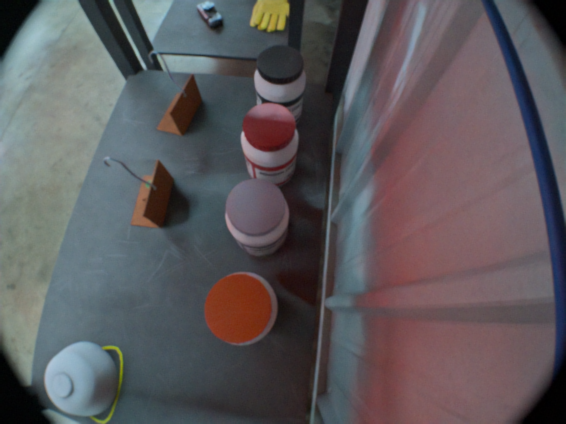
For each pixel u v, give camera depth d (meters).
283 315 0.447
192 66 1.029
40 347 0.411
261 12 0.817
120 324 0.434
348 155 0.729
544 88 0.135
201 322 0.440
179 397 0.400
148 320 0.438
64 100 0.970
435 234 0.250
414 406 0.233
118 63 0.580
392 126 0.361
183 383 0.407
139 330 0.432
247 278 0.334
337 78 0.564
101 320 0.434
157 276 0.463
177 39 0.792
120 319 0.436
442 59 0.248
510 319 0.140
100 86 0.992
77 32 1.107
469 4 0.195
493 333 0.157
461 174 0.219
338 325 0.599
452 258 0.218
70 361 0.363
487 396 0.148
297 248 0.486
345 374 0.483
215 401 0.400
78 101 0.968
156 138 0.555
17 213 0.811
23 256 0.764
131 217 0.497
